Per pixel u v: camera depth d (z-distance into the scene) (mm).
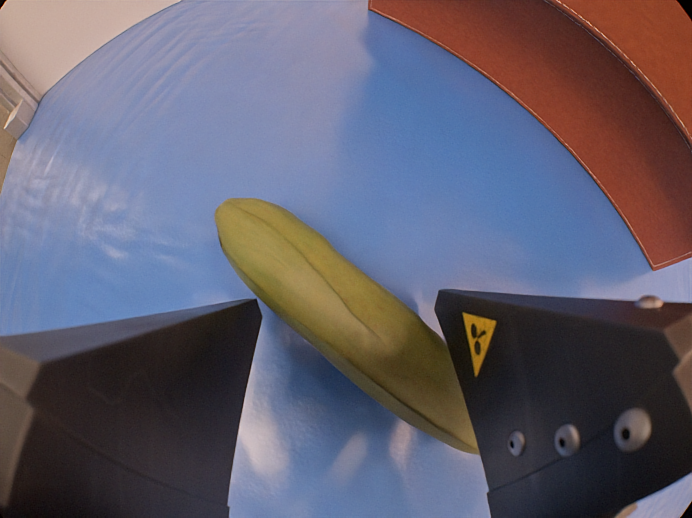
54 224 143
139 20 224
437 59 172
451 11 141
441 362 89
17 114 160
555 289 126
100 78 191
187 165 149
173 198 143
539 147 150
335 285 91
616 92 88
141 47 200
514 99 162
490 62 154
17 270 134
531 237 134
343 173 144
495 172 144
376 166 145
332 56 172
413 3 158
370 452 108
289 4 202
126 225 139
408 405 86
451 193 140
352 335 88
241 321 87
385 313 92
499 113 157
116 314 125
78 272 132
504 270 129
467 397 75
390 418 113
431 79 165
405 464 106
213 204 141
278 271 90
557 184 143
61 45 168
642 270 127
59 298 128
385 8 181
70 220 143
